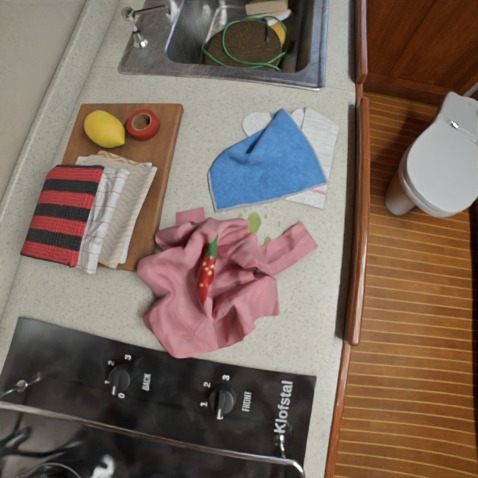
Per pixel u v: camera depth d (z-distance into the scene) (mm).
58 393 368
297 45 730
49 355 380
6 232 387
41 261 420
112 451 350
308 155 447
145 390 370
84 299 406
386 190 1401
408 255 1321
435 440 1121
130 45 519
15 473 345
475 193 951
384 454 1111
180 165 455
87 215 393
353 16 541
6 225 385
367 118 438
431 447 1115
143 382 373
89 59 501
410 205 1259
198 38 676
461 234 1344
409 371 1193
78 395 367
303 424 358
